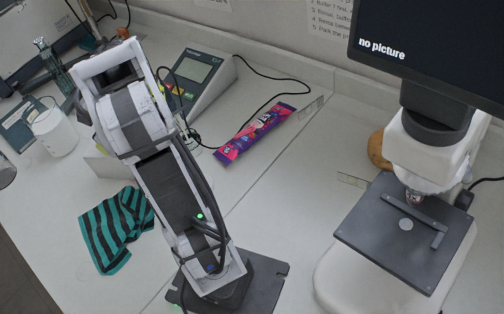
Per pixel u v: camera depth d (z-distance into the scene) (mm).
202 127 844
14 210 781
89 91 391
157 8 1153
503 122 645
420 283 405
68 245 698
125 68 522
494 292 514
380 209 474
